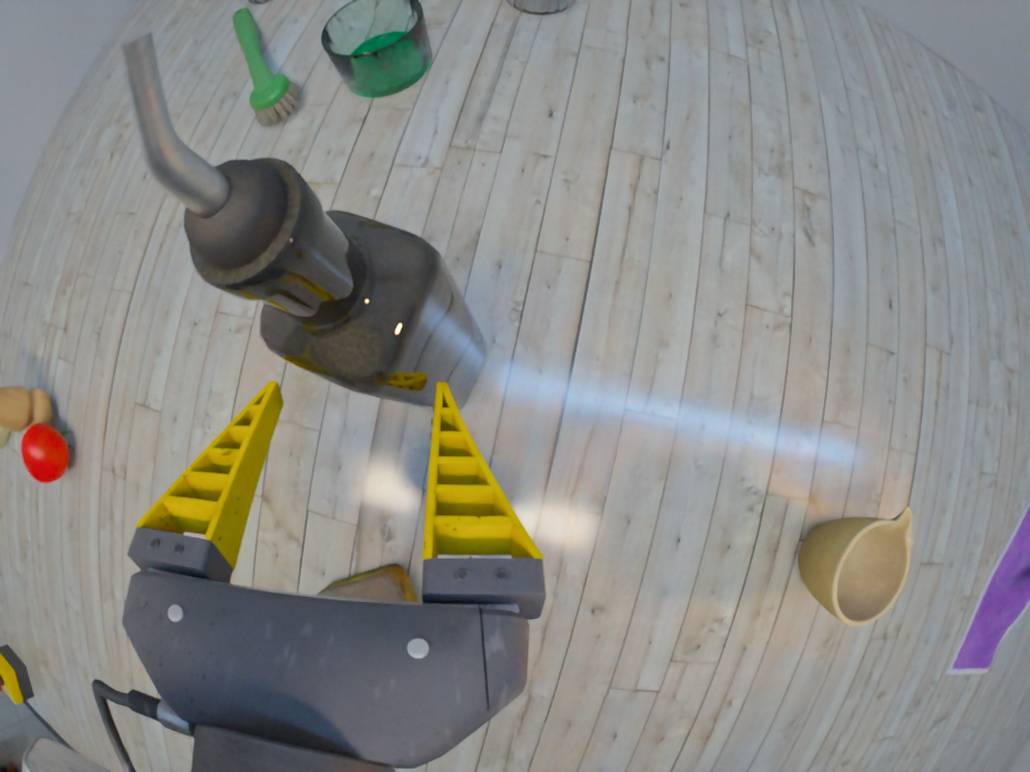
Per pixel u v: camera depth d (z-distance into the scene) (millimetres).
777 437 330
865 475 324
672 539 326
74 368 358
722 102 358
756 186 349
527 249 349
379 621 117
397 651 111
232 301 355
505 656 115
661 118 357
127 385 353
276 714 92
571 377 340
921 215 343
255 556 335
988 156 348
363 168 361
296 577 332
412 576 330
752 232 345
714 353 338
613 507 330
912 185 346
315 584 331
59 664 326
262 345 350
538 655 321
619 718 313
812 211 346
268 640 108
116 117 390
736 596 320
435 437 182
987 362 326
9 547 343
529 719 316
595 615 323
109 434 349
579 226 350
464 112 363
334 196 360
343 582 310
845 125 354
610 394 338
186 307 357
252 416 189
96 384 355
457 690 106
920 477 320
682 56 364
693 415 334
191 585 115
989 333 328
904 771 280
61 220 379
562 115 360
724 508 327
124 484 344
